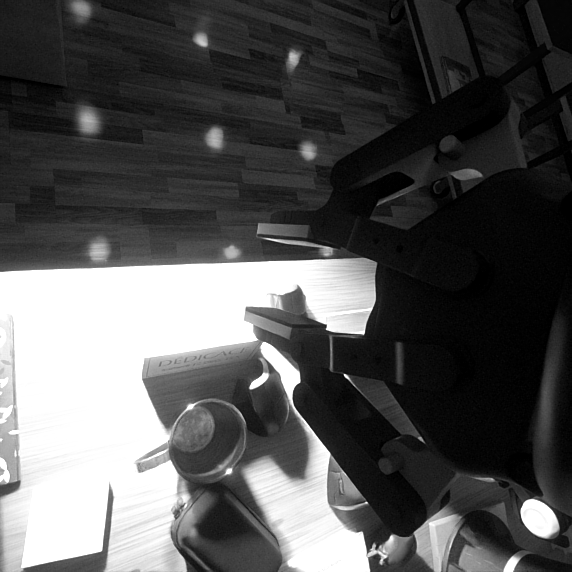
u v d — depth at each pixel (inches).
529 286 3.30
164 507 17.90
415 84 87.70
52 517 15.55
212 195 55.47
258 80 64.86
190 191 53.92
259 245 57.37
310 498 21.51
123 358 18.52
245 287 22.58
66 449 16.60
